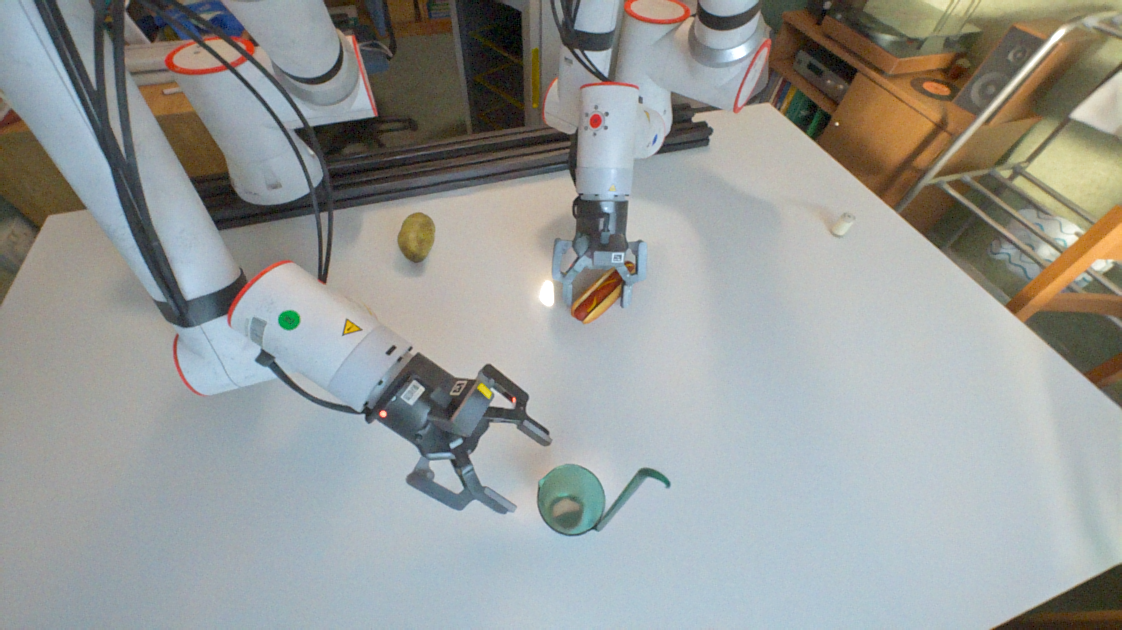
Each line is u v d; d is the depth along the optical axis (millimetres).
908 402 607
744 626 450
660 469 544
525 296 701
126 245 370
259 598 453
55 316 655
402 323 664
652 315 685
